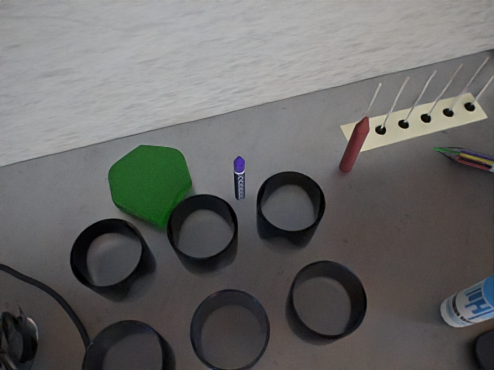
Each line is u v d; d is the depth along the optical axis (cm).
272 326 43.4
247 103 56.6
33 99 44.6
